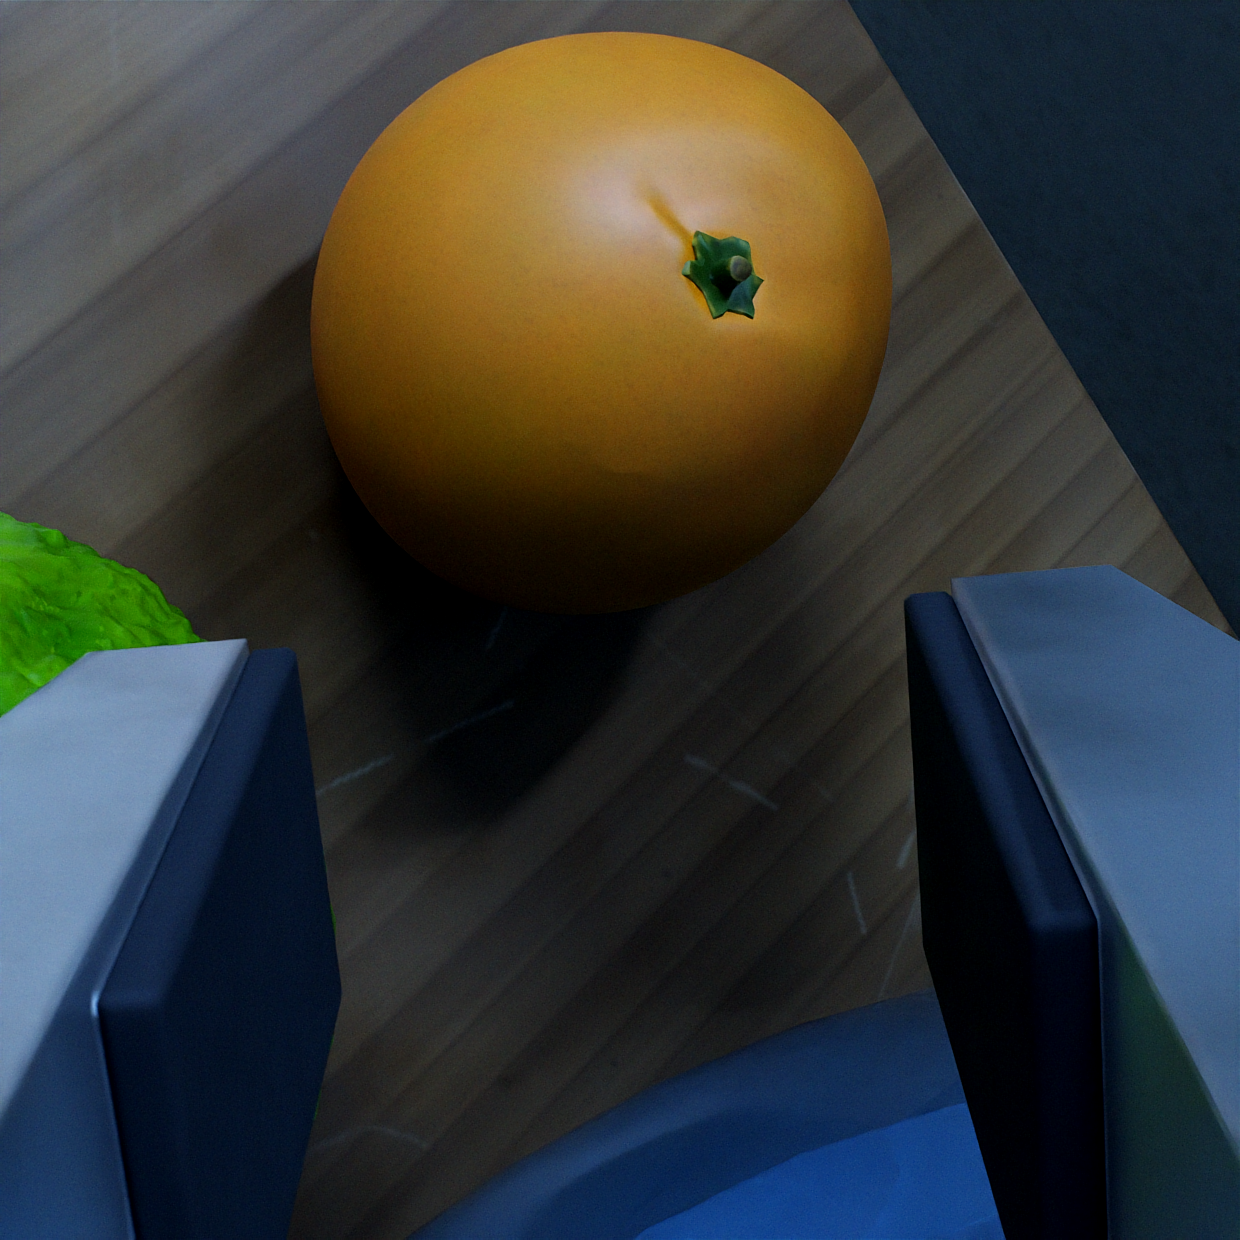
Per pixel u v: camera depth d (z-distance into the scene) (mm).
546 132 192
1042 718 83
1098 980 71
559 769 238
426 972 231
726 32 248
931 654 93
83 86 216
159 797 83
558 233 188
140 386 218
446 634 233
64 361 215
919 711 98
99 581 176
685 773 245
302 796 99
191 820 83
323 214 227
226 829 83
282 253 225
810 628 253
